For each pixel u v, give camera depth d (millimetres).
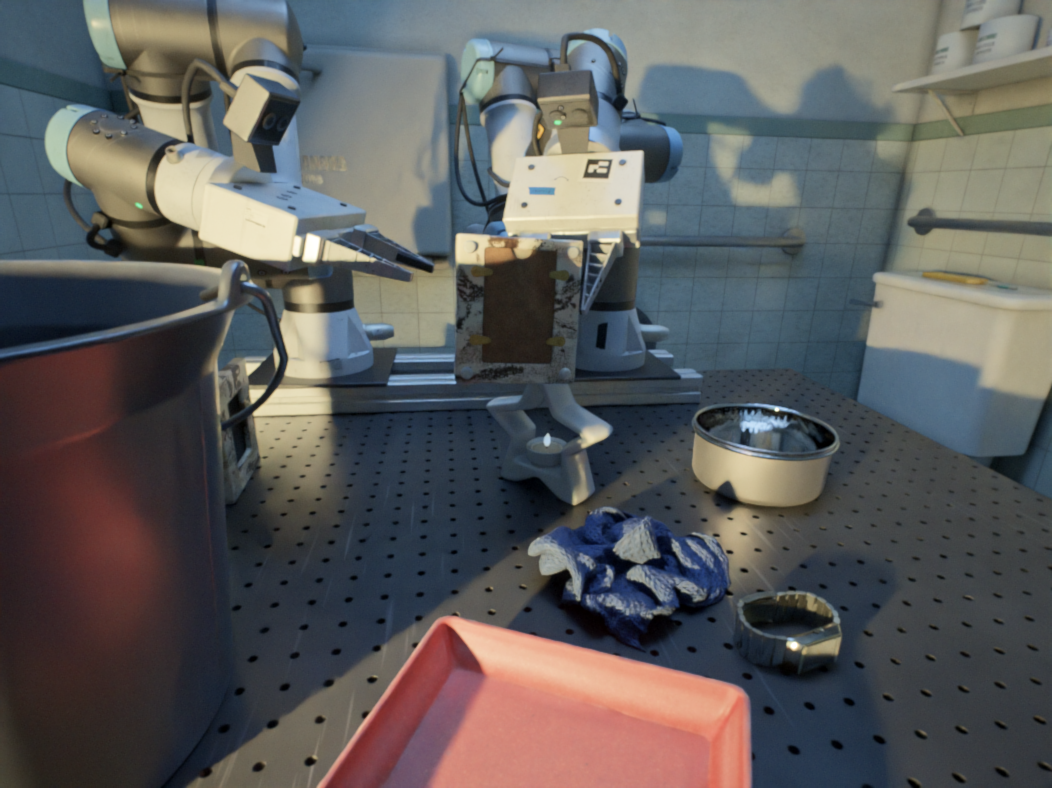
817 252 1896
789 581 450
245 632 386
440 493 571
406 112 1516
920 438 730
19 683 212
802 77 1718
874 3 1679
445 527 513
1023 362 1333
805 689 350
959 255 1659
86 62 1414
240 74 558
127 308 375
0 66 1129
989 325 1330
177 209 454
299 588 430
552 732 309
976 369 1370
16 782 222
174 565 266
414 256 487
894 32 1712
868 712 335
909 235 1837
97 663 236
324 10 1505
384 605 414
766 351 1987
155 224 496
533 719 316
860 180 1837
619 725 314
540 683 337
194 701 297
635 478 610
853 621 408
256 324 1732
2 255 1122
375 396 775
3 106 1135
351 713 328
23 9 1206
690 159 1745
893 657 377
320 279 741
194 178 443
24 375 179
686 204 1787
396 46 1553
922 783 295
